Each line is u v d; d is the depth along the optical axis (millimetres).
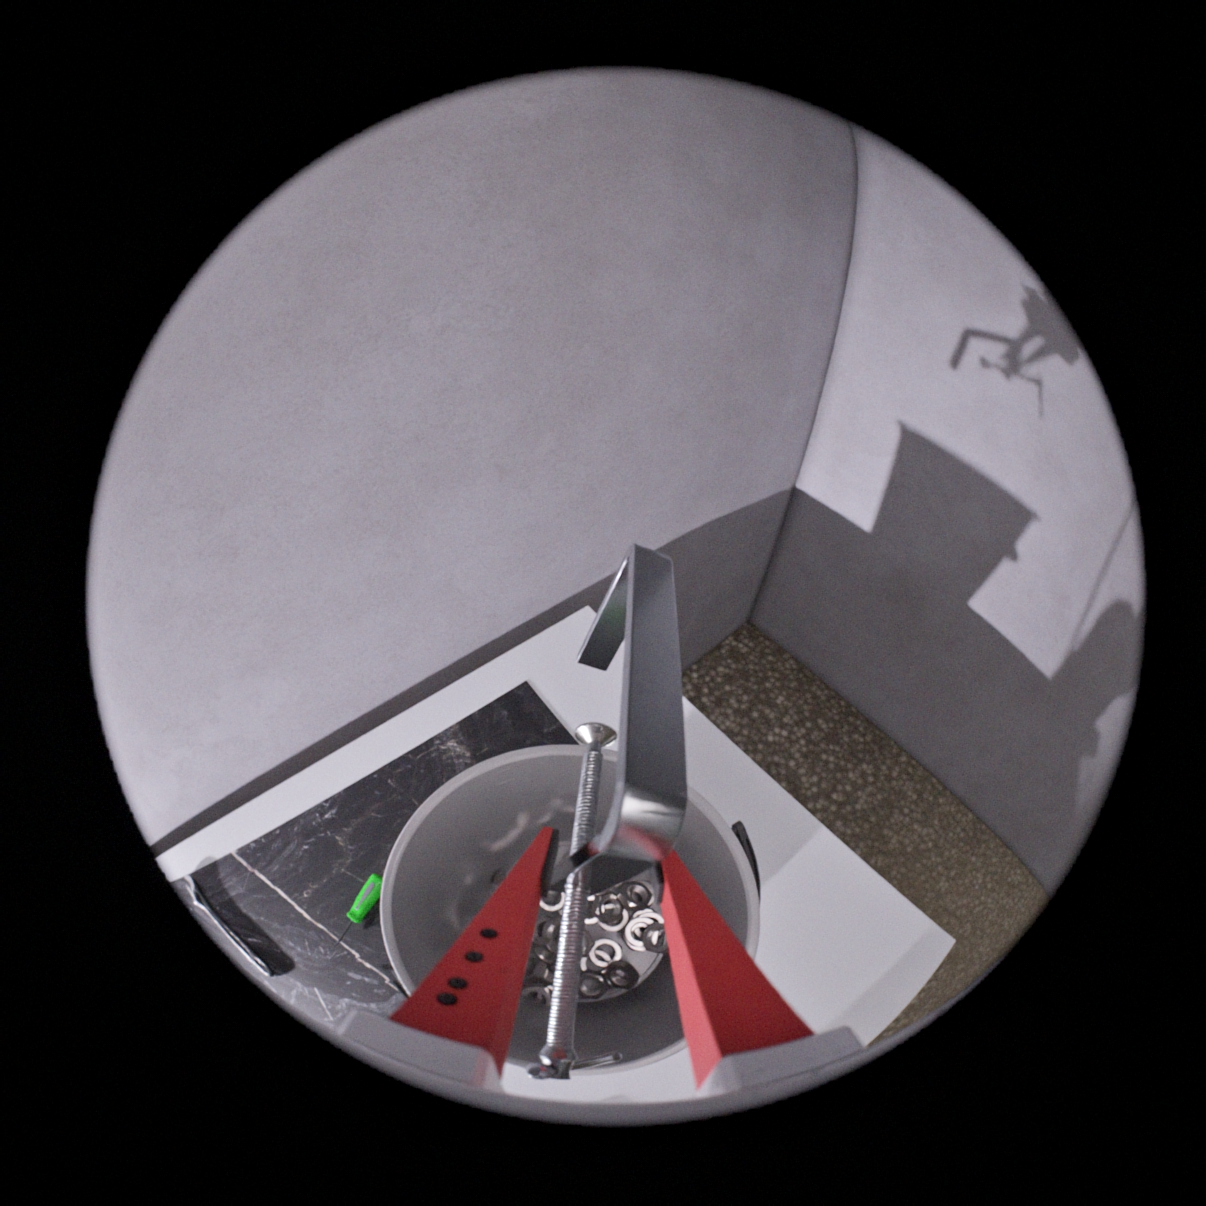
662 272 515
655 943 403
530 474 606
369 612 547
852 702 1459
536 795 382
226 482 313
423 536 543
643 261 484
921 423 856
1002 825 984
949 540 930
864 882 442
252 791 528
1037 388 536
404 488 483
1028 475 663
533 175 315
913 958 337
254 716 477
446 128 204
